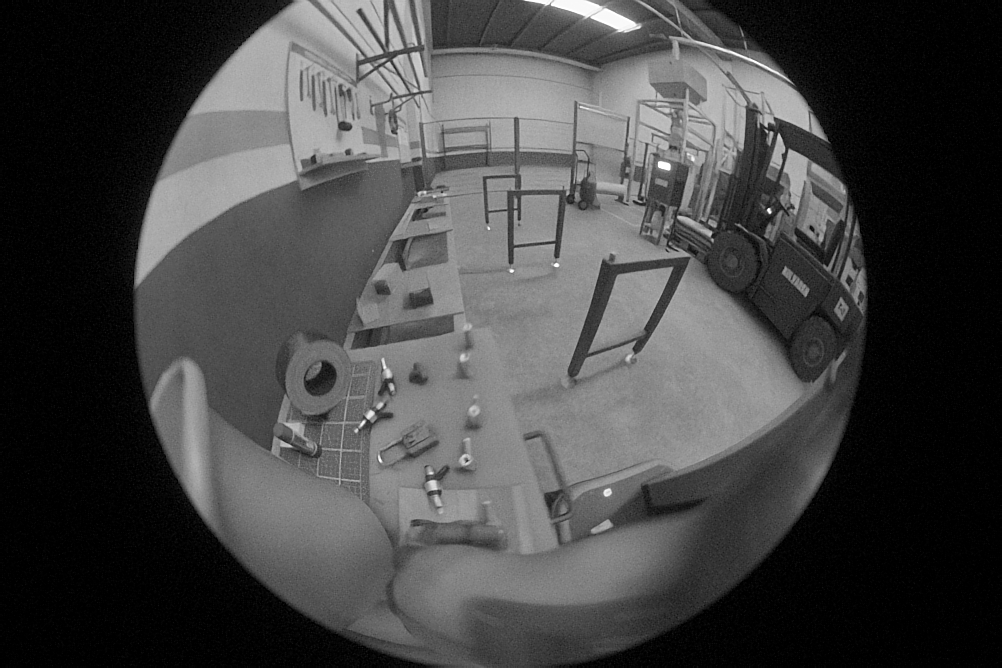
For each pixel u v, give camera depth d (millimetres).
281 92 199
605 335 1177
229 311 224
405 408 302
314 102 398
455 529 63
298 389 213
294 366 208
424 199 2223
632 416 785
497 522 158
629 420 773
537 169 9704
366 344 805
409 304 811
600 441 723
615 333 1184
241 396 213
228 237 210
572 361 857
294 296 502
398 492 197
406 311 779
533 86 8820
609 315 1306
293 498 64
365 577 53
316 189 611
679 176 1633
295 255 514
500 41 5622
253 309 312
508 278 1661
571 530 333
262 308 348
